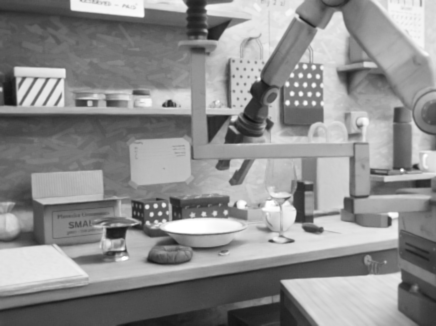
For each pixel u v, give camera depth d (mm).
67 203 1331
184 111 1567
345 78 2072
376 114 2156
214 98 1804
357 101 2106
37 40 1527
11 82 1498
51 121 1554
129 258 1169
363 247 1306
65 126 1573
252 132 1115
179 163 1751
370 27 945
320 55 2010
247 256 1173
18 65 1505
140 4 1466
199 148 820
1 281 945
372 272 1345
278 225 1460
